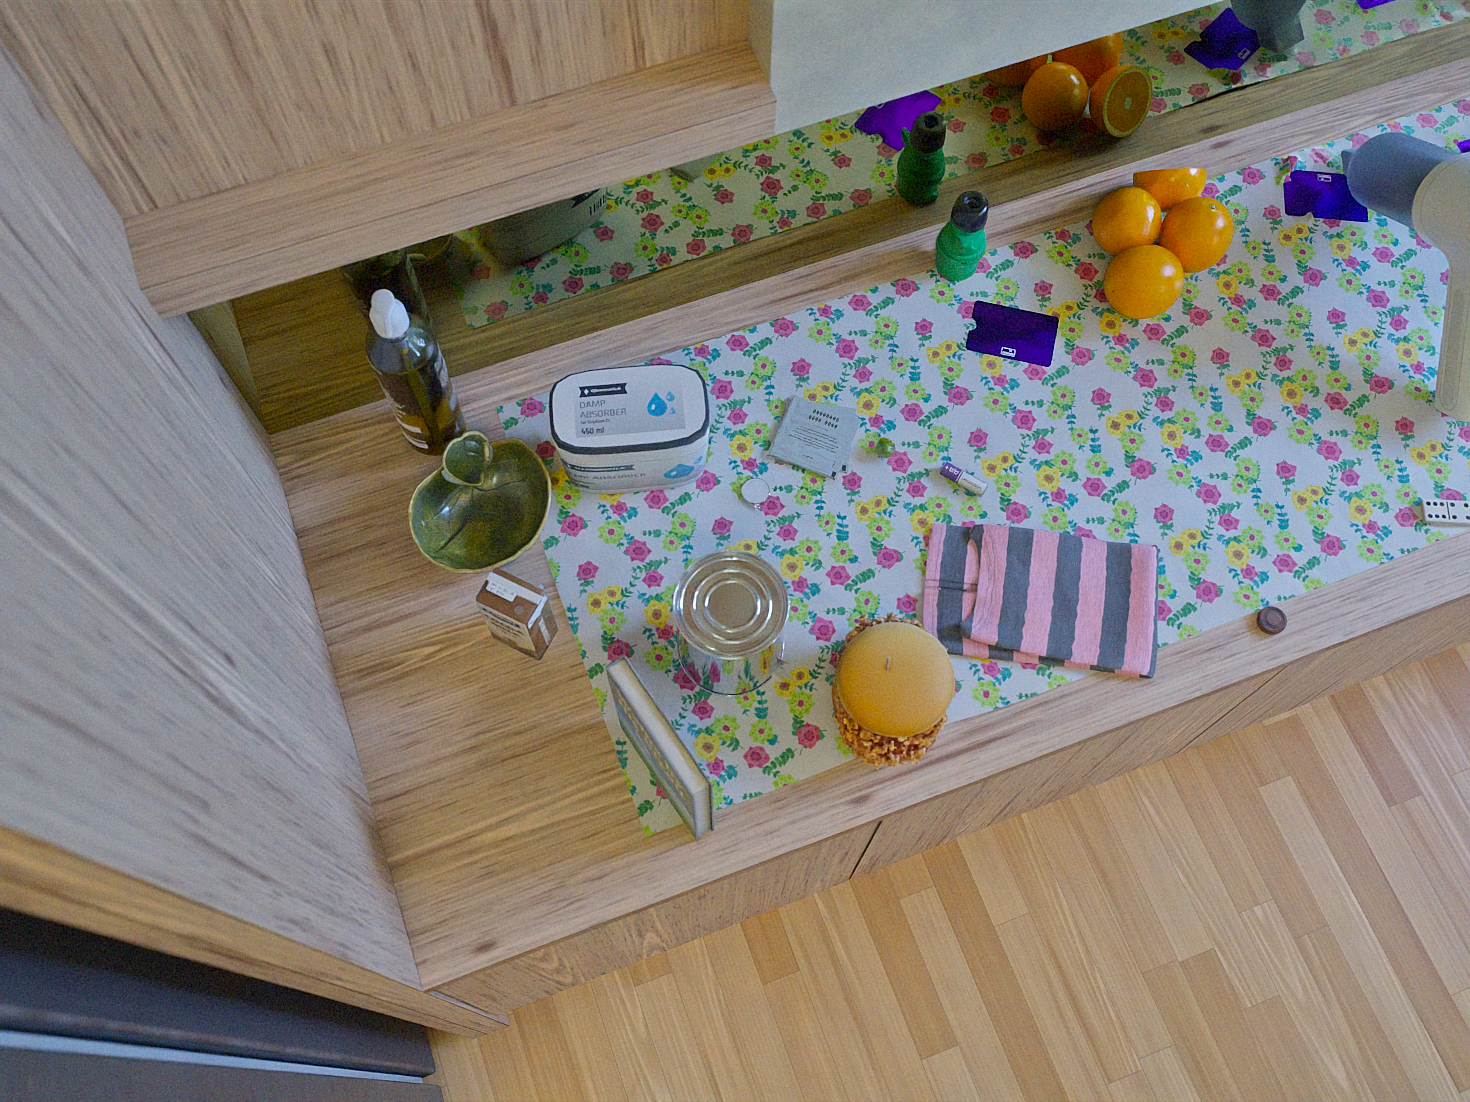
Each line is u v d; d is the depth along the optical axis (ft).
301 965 3.022
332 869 3.329
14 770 1.732
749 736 4.238
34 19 2.889
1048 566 4.421
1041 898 5.789
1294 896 5.803
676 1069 5.521
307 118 3.411
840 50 3.642
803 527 4.489
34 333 2.434
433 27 3.297
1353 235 4.953
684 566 4.430
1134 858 5.856
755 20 3.594
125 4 2.936
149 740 2.296
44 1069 2.205
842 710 4.076
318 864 3.201
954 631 4.358
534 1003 5.610
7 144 2.676
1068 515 4.529
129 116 3.206
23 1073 2.134
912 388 4.701
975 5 3.677
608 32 3.520
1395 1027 5.611
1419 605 4.426
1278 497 4.561
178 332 3.703
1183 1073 5.536
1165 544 4.493
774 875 4.554
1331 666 4.943
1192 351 4.767
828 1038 5.572
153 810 2.197
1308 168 5.061
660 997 5.624
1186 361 4.751
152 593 2.609
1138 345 4.773
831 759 4.214
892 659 4.044
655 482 4.465
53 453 2.311
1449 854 5.876
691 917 4.739
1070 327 4.796
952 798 4.454
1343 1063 5.557
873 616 4.389
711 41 3.686
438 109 3.545
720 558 4.049
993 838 5.881
